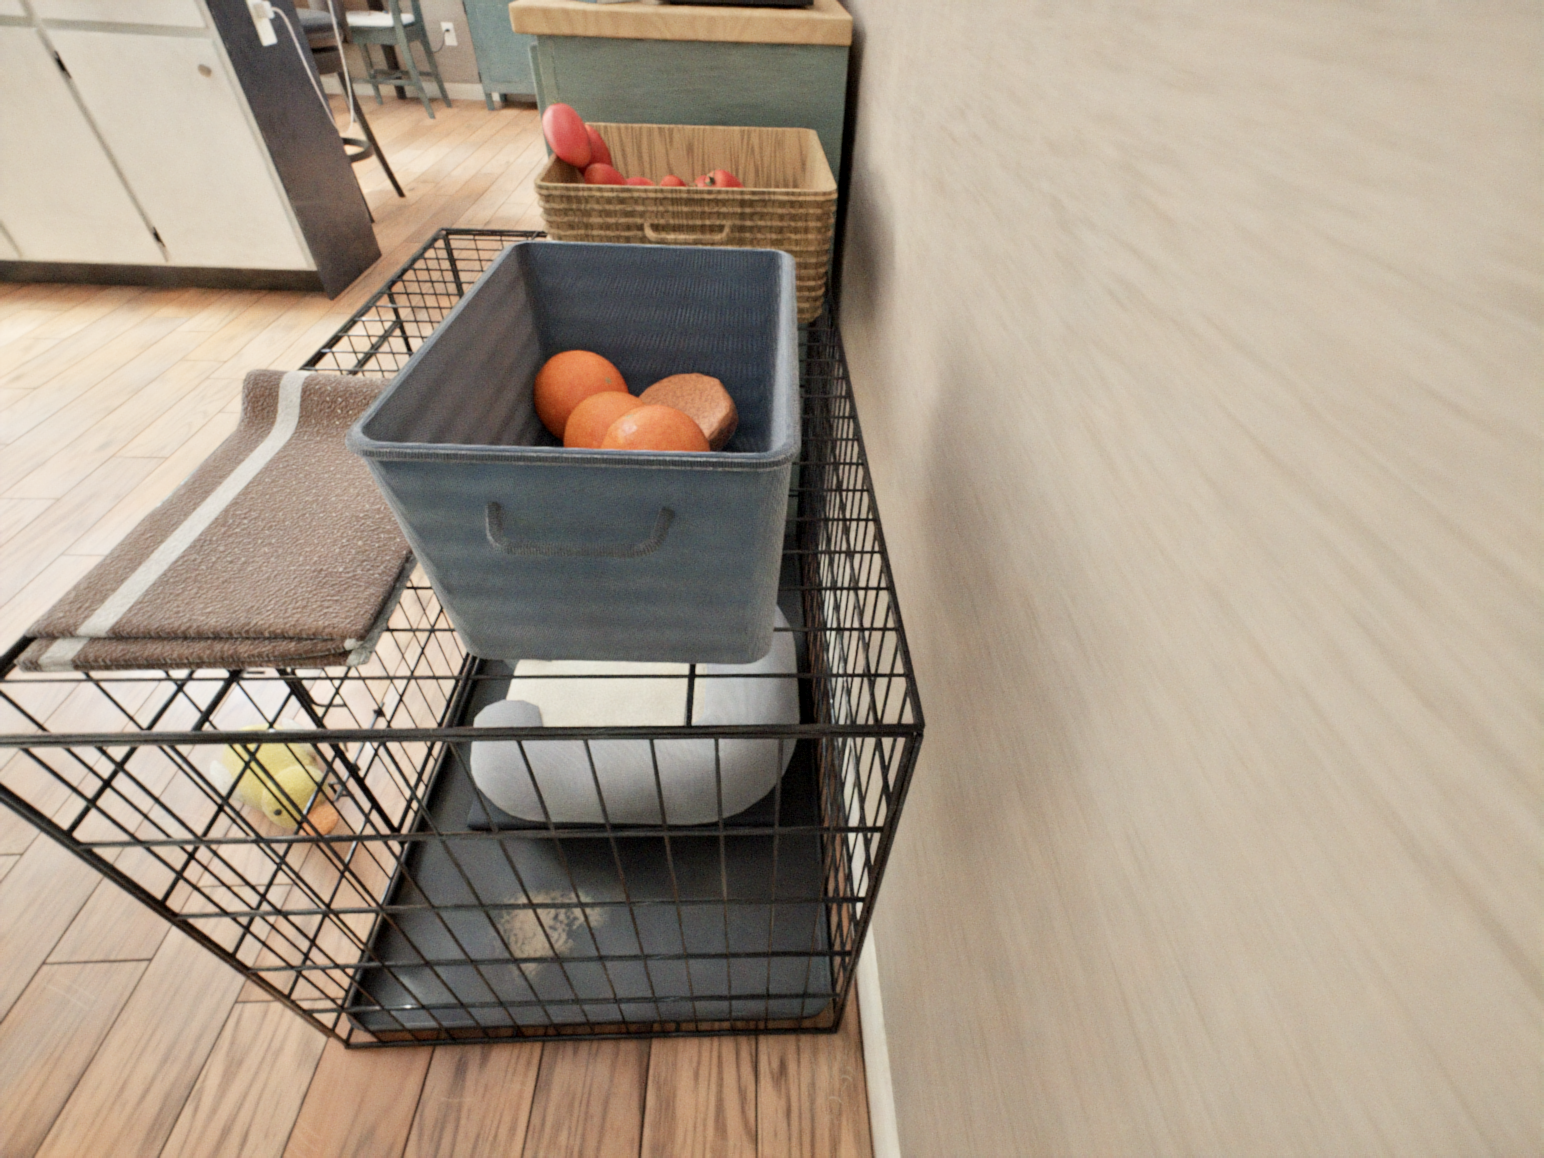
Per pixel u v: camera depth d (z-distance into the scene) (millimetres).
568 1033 859
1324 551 189
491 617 430
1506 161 146
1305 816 195
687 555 392
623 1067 836
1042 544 367
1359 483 178
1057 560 349
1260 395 212
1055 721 352
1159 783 263
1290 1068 202
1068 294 339
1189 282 247
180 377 1994
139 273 2405
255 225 2224
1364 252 178
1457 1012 155
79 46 1925
